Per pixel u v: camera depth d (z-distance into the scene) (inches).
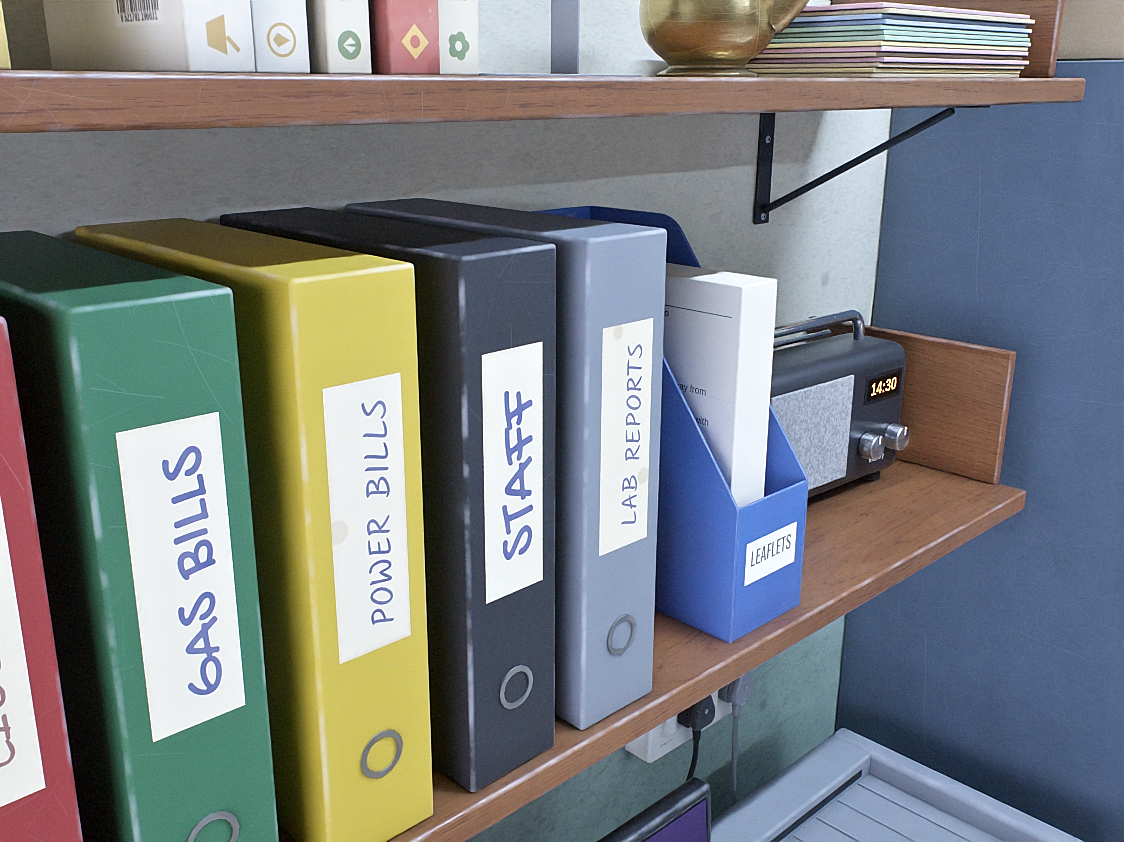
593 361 25.84
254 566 20.47
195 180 29.18
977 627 54.95
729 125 44.38
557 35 26.26
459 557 24.52
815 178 49.50
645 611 29.47
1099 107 45.97
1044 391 50.06
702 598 33.68
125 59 20.65
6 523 17.16
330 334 20.54
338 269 20.73
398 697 23.79
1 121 15.52
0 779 17.97
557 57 26.40
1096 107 46.05
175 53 19.19
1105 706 51.07
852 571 38.19
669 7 32.09
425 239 24.69
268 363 20.92
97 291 18.46
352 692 22.84
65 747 18.68
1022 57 42.01
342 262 21.53
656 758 47.93
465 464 23.70
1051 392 49.83
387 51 21.72
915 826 50.36
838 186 50.96
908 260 53.56
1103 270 47.16
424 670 24.16
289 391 20.56
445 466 24.18
